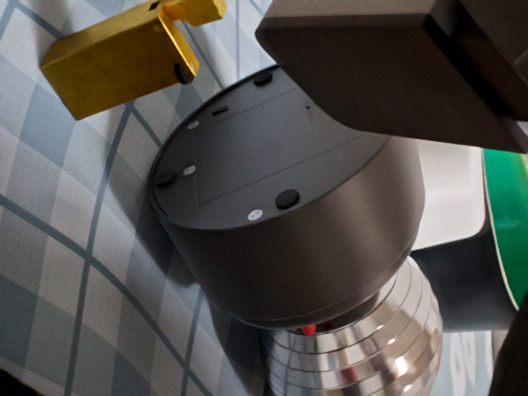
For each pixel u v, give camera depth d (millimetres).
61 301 288
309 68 127
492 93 105
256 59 440
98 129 323
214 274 313
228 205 305
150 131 351
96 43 289
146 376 317
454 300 499
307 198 291
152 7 287
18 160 285
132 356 313
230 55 419
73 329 290
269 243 294
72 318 291
